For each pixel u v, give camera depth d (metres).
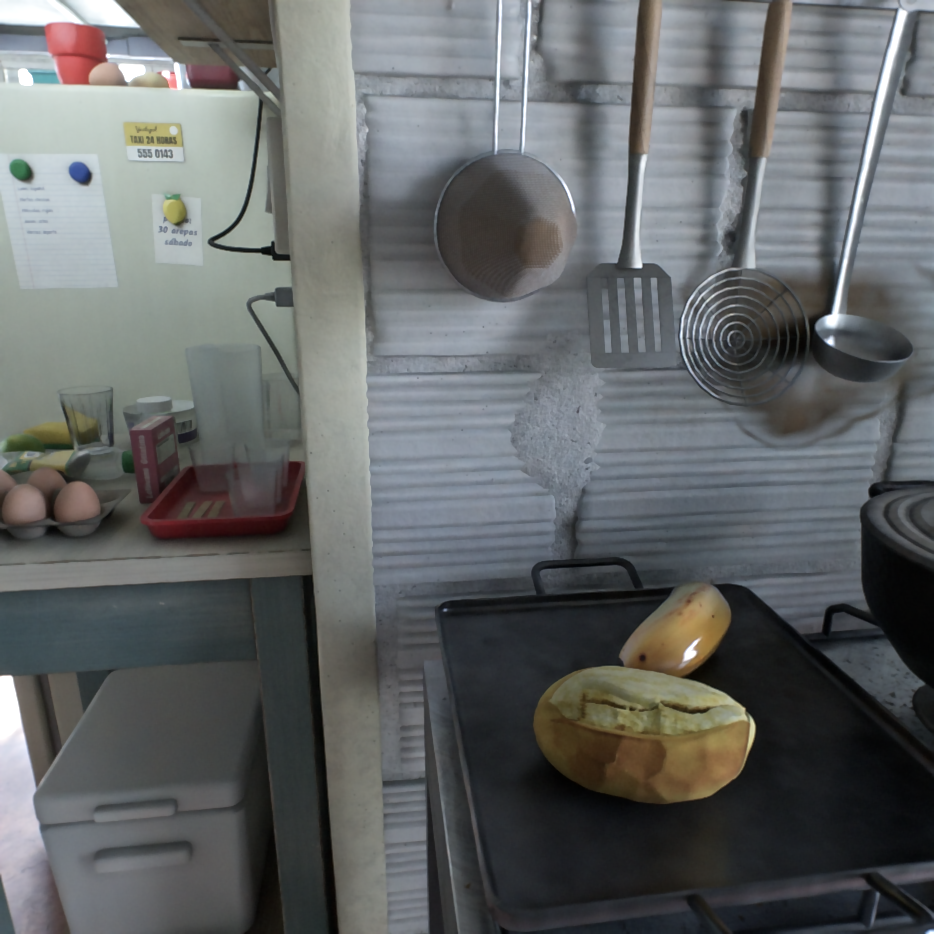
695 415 0.661
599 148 0.578
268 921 1.006
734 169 0.607
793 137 0.599
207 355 1.188
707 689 0.387
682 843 0.358
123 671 1.139
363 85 0.547
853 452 0.696
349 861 0.756
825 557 0.730
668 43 0.563
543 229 0.459
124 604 0.718
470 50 0.544
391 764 0.736
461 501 0.655
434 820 0.525
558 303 0.613
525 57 0.529
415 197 0.569
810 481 0.700
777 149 0.599
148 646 0.735
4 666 0.720
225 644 0.747
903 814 0.377
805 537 0.720
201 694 1.080
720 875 0.339
